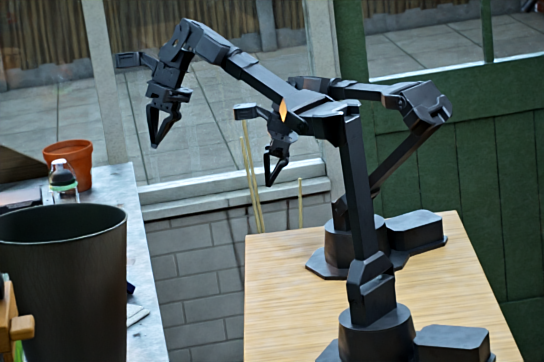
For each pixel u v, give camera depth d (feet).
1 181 11.914
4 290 5.290
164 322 12.718
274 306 8.366
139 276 9.331
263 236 9.605
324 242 8.863
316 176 12.608
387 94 8.081
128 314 8.585
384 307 7.365
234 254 12.625
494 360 7.250
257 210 12.532
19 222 7.895
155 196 12.421
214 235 12.539
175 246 12.511
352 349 7.283
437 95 8.140
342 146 7.054
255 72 7.359
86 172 11.368
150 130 7.666
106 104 12.083
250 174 12.505
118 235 7.434
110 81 12.027
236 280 12.705
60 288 7.379
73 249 7.299
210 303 12.733
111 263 7.443
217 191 12.500
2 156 11.849
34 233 7.939
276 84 7.311
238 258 12.643
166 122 7.605
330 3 12.104
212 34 7.487
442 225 9.031
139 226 10.353
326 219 12.664
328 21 12.106
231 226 12.539
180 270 12.589
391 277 7.391
